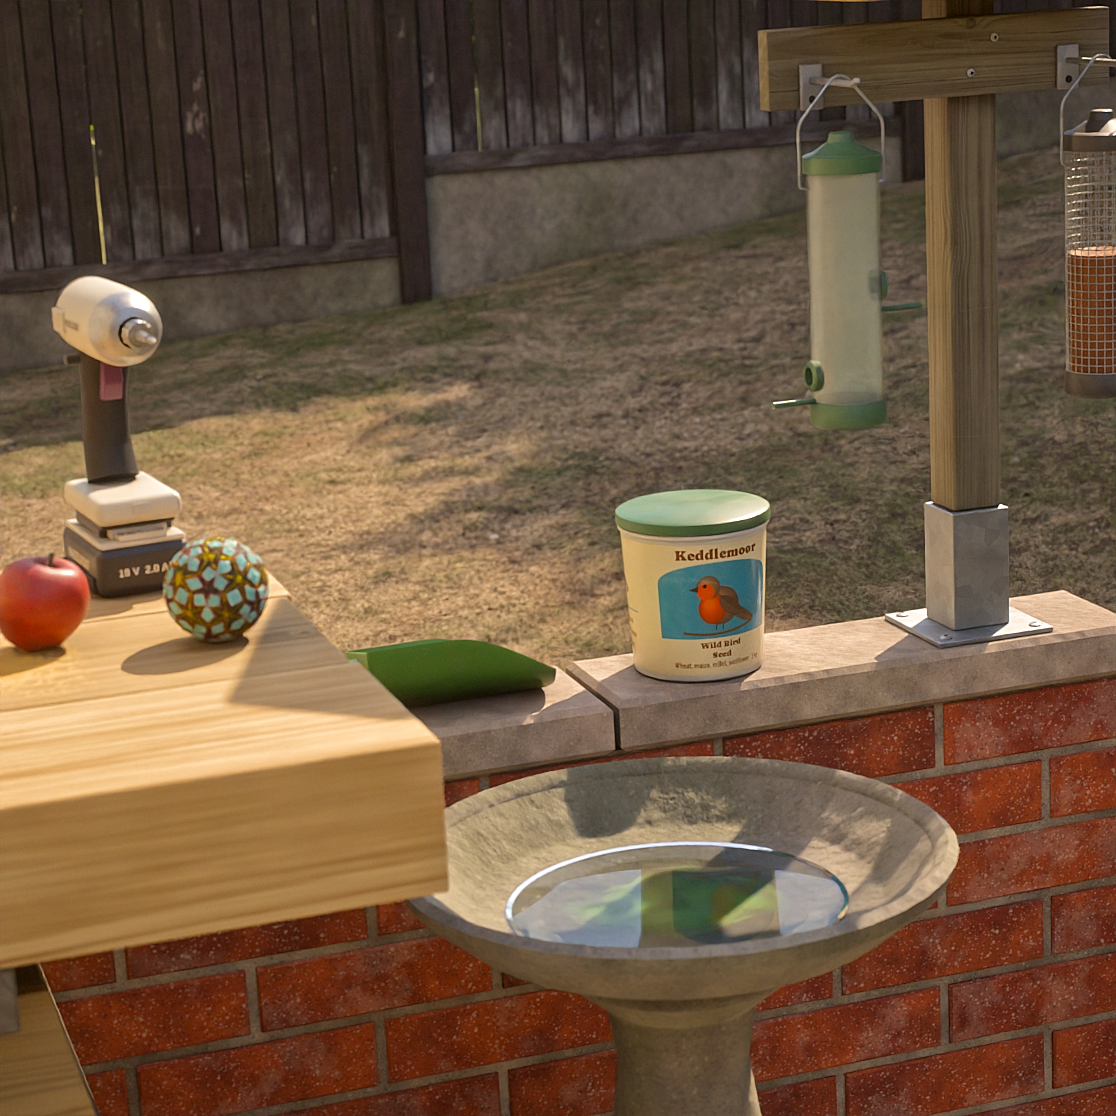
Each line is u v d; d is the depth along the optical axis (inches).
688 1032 79.32
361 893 63.42
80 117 335.49
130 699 68.06
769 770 87.34
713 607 93.11
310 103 344.65
